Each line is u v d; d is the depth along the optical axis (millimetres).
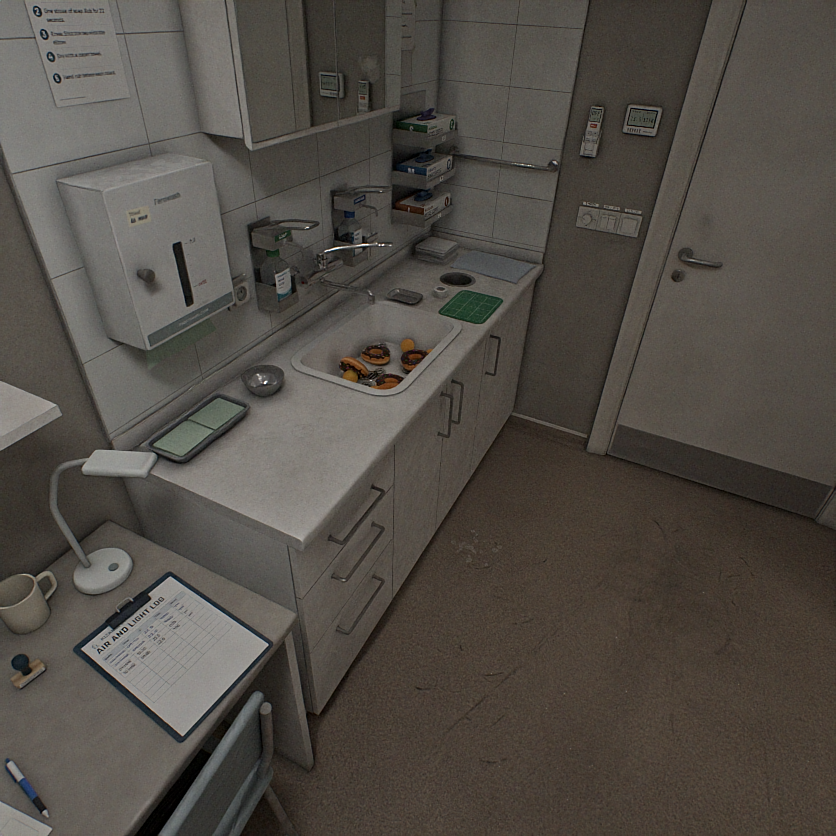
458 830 1532
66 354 1174
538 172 2247
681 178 2035
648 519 2474
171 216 1148
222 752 902
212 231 1257
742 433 2441
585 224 2270
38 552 1255
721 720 1792
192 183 1170
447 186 2444
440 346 1831
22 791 922
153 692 1053
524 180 2287
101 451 1073
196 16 1152
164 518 1418
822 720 1803
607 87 2001
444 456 2032
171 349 1324
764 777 1664
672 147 1990
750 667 1939
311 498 1276
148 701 1040
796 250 2002
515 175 2292
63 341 1160
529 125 2171
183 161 1182
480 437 2442
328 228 1860
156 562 1293
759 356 2244
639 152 2062
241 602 1217
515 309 2323
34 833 875
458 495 2397
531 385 2797
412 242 2440
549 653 1954
